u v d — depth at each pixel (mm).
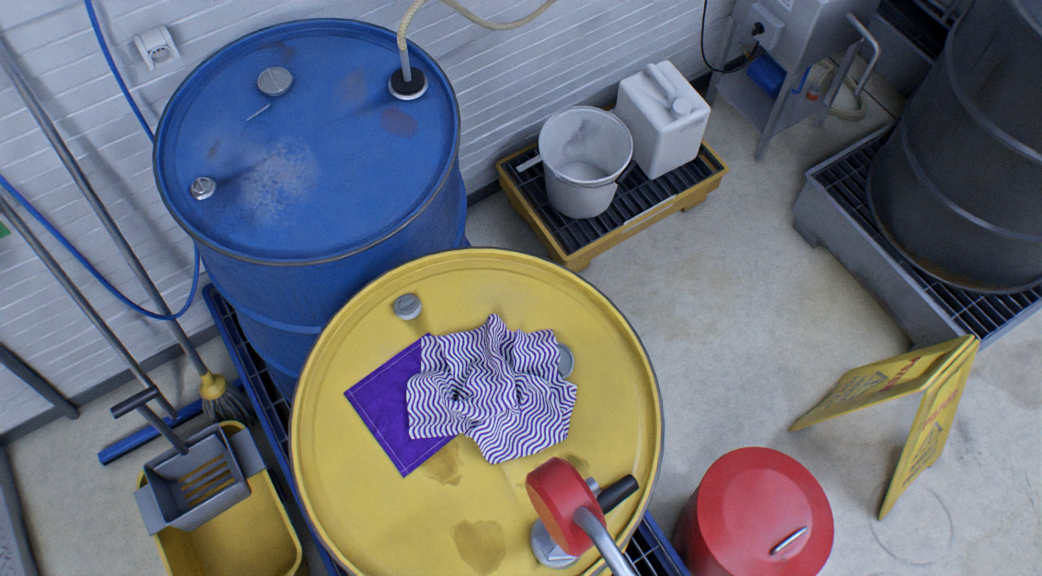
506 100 2608
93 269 1847
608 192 2581
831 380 2606
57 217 1966
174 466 2174
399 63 1774
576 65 2680
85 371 2454
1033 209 2106
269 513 2389
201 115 1699
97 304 2265
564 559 1237
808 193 2706
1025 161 2010
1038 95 1883
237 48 1790
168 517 2095
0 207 1762
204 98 1723
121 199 2036
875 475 2450
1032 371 2622
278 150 1652
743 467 2023
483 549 1255
